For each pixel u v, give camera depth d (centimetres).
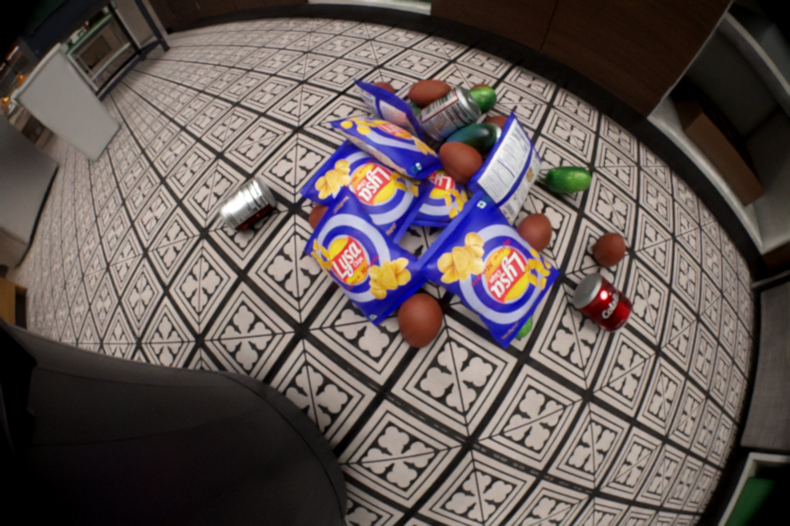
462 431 30.0
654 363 30.6
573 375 31.7
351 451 29.2
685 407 25.6
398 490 26.8
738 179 29.6
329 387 32.6
